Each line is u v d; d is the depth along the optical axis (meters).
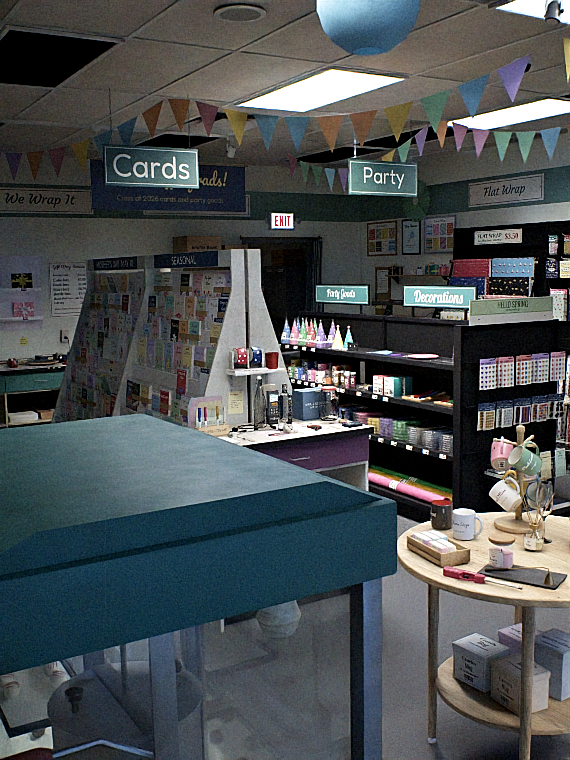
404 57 4.601
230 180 7.686
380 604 0.855
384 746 3.000
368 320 6.629
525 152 5.474
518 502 3.022
